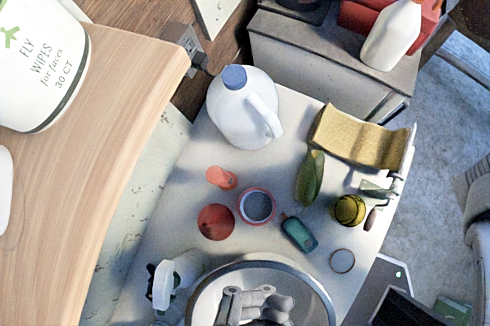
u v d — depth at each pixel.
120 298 0.595
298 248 0.598
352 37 0.587
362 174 0.622
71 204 0.111
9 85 0.076
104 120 0.118
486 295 0.123
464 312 0.961
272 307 0.180
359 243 0.588
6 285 0.103
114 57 0.126
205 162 0.656
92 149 0.116
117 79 0.123
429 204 1.427
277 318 0.180
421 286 1.320
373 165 0.563
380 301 1.101
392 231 1.417
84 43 0.118
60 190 0.113
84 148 0.116
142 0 0.313
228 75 0.408
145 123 0.123
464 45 1.641
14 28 0.065
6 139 0.124
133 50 0.126
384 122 0.817
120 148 0.115
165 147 0.566
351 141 0.609
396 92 0.576
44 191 0.113
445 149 1.487
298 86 0.813
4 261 0.106
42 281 0.103
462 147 1.478
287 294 0.575
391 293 1.059
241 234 0.614
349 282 0.570
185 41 0.405
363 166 0.592
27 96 0.089
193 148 0.666
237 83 0.404
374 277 1.138
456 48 1.638
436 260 1.346
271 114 0.436
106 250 0.467
